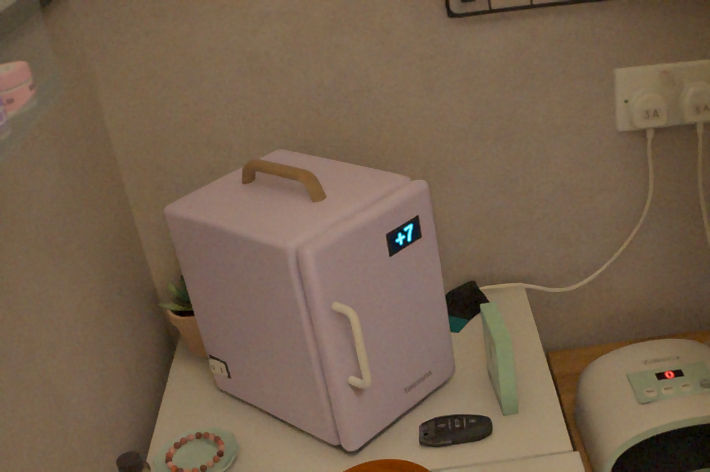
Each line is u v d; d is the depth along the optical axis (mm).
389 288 996
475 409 1092
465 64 1145
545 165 1231
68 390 943
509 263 1315
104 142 1148
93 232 1076
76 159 1042
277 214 969
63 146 1004
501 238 1292
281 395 1076
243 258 974
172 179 1213
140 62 1116
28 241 885
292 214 964
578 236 1295
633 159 1230
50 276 932
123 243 1184
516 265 1317
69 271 986
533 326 1216
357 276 954
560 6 1105
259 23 1099
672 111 1182
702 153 1228
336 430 1047
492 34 1123
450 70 1148
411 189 978
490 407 1091
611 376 1170
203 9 1083
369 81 1152
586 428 1167
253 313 1020
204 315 1102
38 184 923
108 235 1129
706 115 1162
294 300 950
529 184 1246
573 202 1264
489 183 1242
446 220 1271
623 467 1151
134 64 1117
